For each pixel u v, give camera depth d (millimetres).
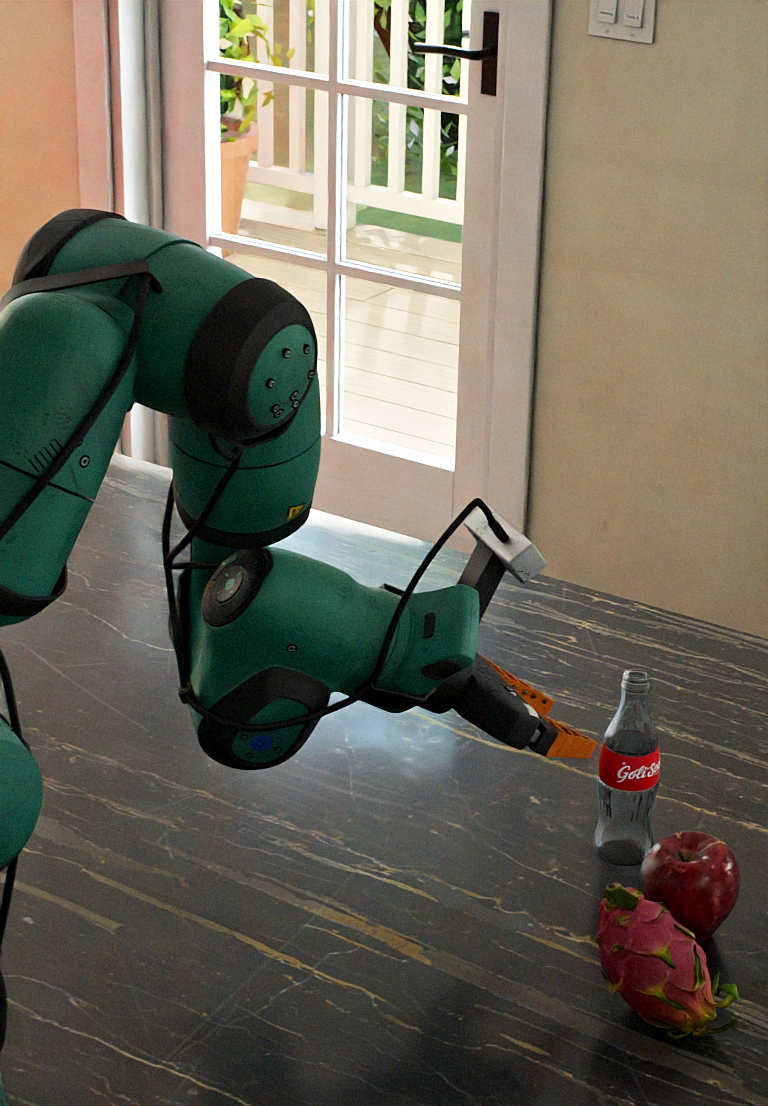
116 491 2626
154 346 1398
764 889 1870
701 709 2160
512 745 1736
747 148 3449
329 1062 1645
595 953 1780
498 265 3760
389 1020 1693
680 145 3512
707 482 3693
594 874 1886
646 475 3756
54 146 4260
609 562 3859
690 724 2132
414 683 1710
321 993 1723
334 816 1964
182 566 1716
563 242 3693
